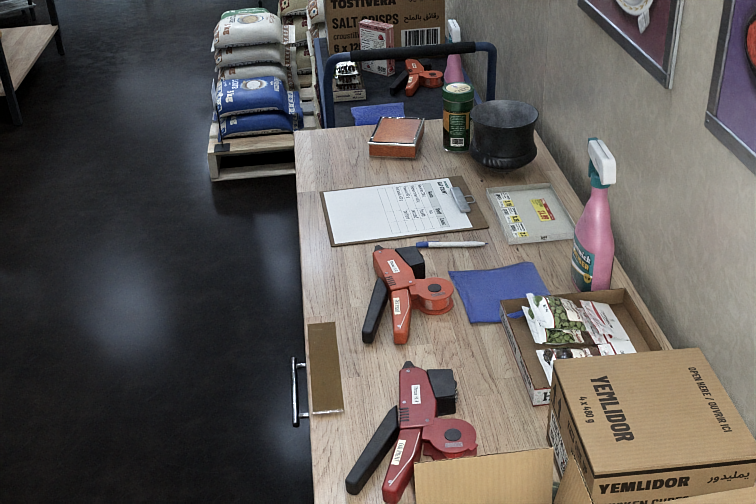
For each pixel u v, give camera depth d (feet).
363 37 9.375
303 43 14.421
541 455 3.039
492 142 6.041
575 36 5.868
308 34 13.962
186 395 8.644
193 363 9.070
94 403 8.595
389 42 9.231
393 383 4.372
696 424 3.375
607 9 5.142
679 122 4.340
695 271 4.319
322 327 4.795
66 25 19.590
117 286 10.368
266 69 13.473
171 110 14.962
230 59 13.290
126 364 9.100
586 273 4.808
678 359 3.713
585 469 3.329
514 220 5.658
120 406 8.542
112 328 9.652
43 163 13.391
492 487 3.071
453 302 4.941
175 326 9.636
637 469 3.211
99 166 13.203
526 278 5.007
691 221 4.312
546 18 6.517
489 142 6.056
